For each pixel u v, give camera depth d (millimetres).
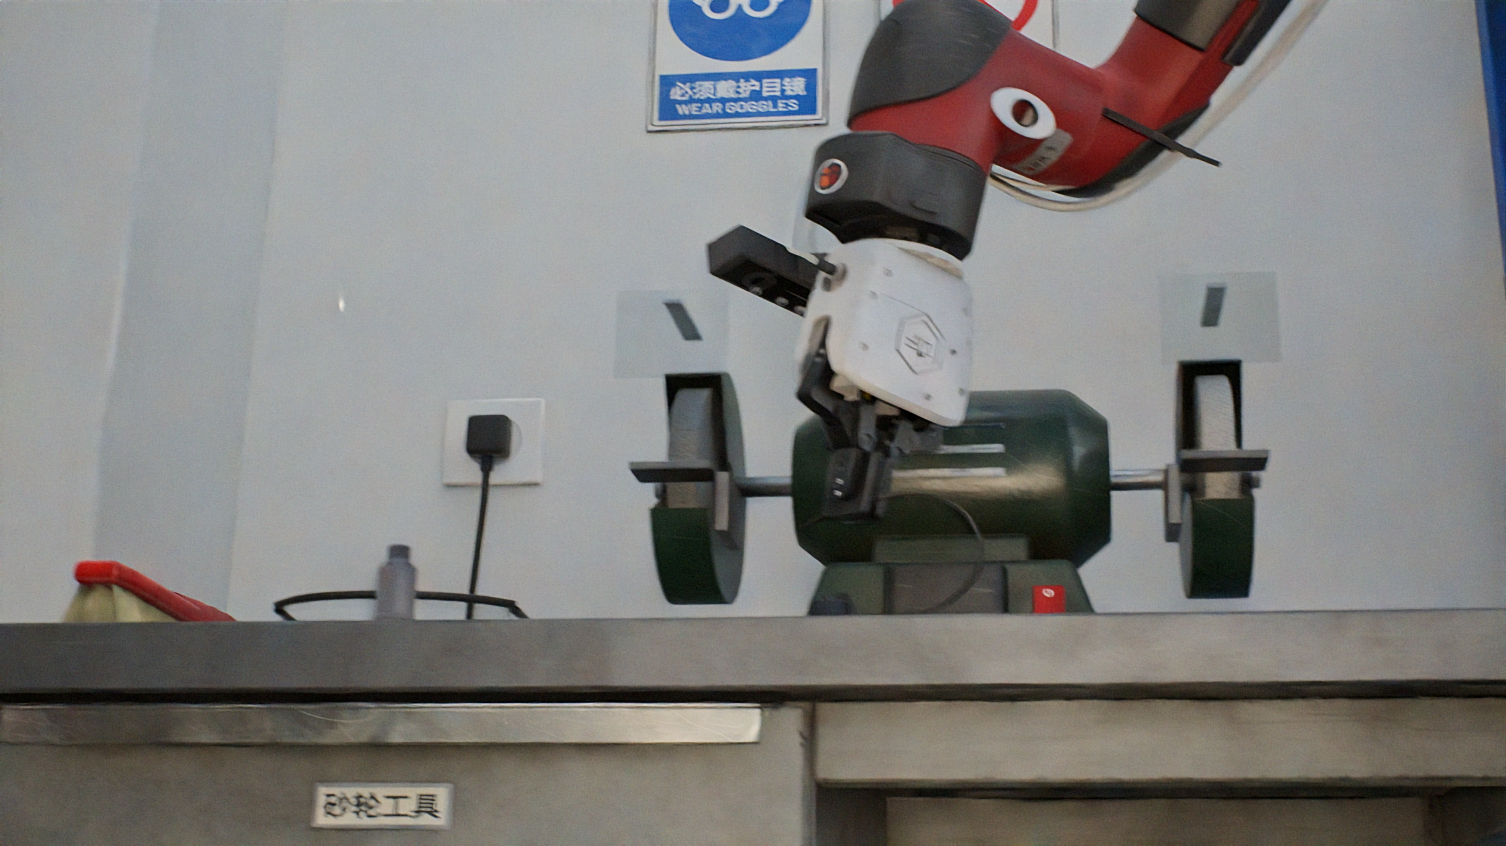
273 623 1228
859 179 1251
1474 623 1138
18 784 1237
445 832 1195
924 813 1671
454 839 1193
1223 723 1173
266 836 1208
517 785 1198
